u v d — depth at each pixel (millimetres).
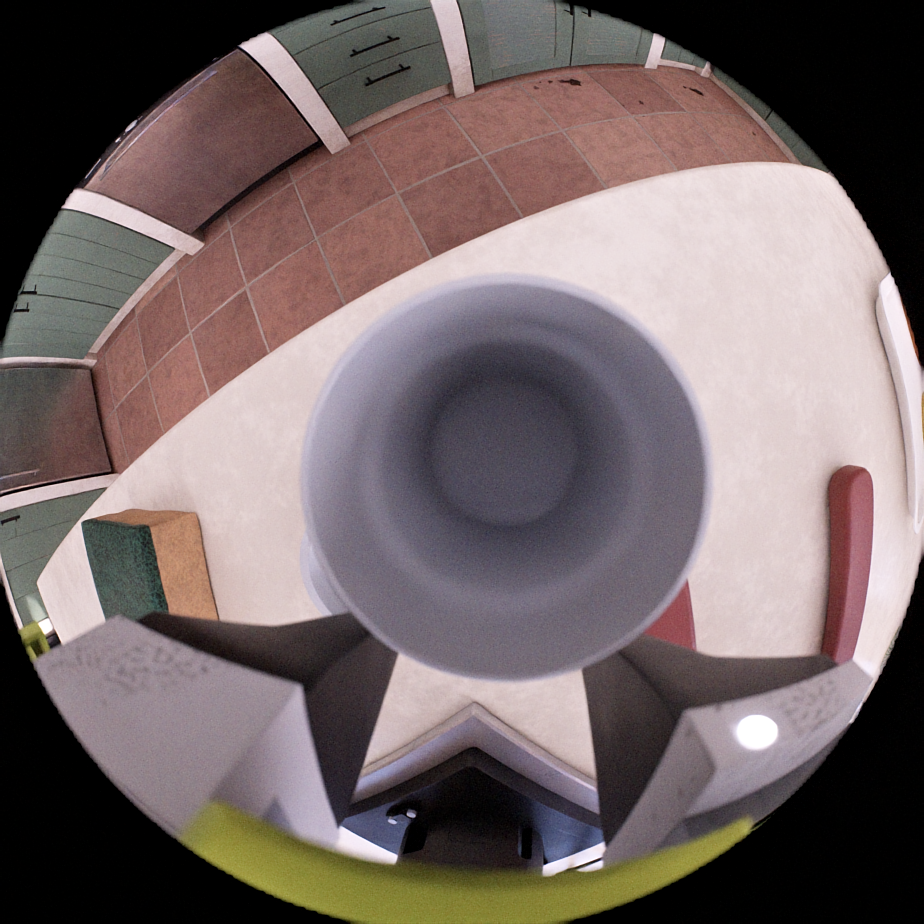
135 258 927
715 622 160
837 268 126
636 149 914
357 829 178
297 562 183
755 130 786
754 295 140
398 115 995
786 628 154
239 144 769
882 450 133
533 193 984
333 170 1047
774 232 133
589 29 580
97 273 829
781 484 148
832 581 139
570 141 943
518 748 169
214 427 182
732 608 158
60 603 241
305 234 1083
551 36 656
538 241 152
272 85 596
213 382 1180
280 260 1103
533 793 162
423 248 1046
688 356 149
